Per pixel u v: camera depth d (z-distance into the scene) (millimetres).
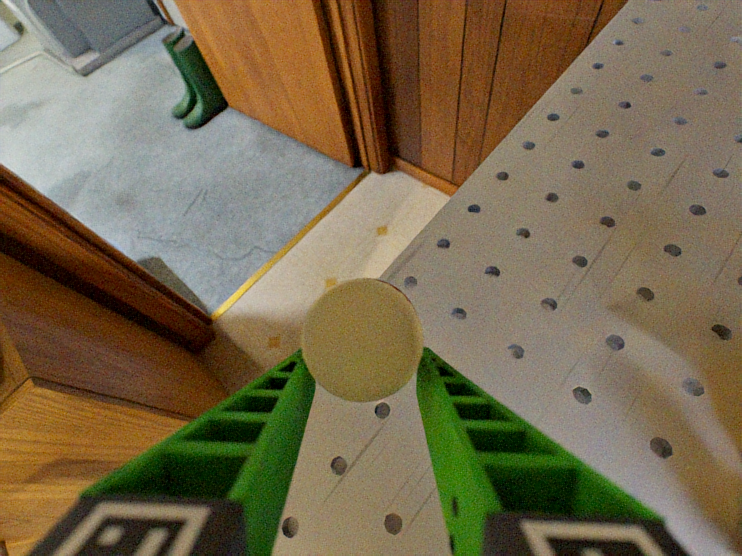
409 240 1421
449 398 96
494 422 85
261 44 1401
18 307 593
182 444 75
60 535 53
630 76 401
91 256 857
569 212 332
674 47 411
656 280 288
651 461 233
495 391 270
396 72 1211
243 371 1278
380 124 1402
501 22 865
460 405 94
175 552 50
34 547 51
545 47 838
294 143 1825
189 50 1777
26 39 3107
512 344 286
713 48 400
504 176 373
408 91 1236
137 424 648
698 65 392
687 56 401
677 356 260
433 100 1188
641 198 326
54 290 774
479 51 956
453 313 315
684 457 231
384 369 108
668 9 445
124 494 65
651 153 357
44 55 2881
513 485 71
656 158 344
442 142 1302
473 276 318
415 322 108
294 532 259
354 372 109
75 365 583
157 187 1847
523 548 52
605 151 358
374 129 1401
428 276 326
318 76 1314
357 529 244
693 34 416
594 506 66
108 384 617
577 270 304
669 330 269
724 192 315
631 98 386
